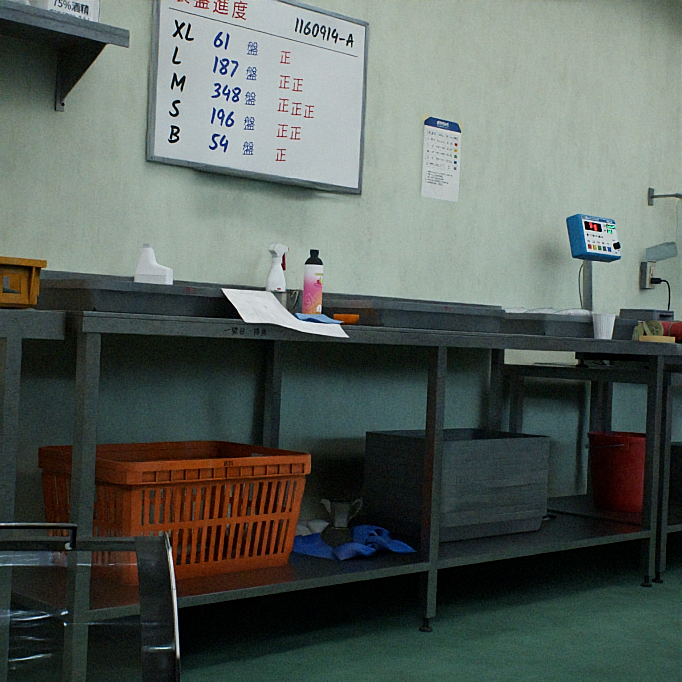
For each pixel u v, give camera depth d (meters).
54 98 3.461
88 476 2.674
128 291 2.846
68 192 3.501
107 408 3.615
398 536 3.884
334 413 4.262
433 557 3.474
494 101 4.816
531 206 5.002
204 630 3.378
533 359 5.042
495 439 3.924
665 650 3.382
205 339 3.860
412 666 3.100
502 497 3.956
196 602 2.891
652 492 4.267
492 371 4.786
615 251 4.967
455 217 4.675
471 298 4.756
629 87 5.471
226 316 3.072
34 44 3.412
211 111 3.827
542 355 5.084
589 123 5.266
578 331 4.113
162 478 2.983
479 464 3.870
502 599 3.962
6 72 3.355
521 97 4.934
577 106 5.202
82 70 3.384
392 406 4.464
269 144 3.996
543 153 5.047
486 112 4.784
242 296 3.029
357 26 4.257
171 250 3.758
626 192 5.480
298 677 2.955
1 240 3.360
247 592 2.999
